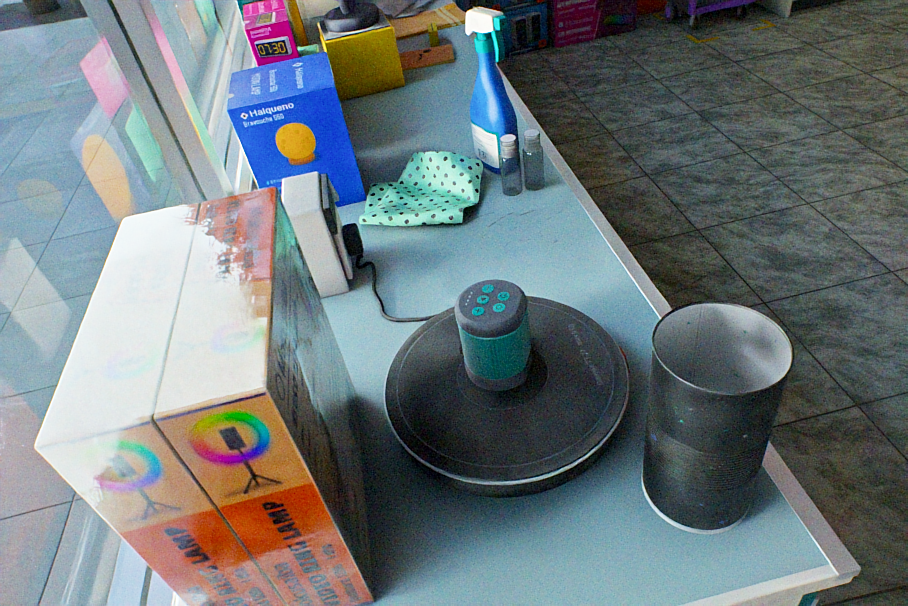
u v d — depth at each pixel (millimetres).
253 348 416
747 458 513
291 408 435
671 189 1984
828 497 1166
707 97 2413
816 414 1302
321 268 890
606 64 2781
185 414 384
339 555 518
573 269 897
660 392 508
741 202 1882
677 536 587
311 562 516
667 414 511
